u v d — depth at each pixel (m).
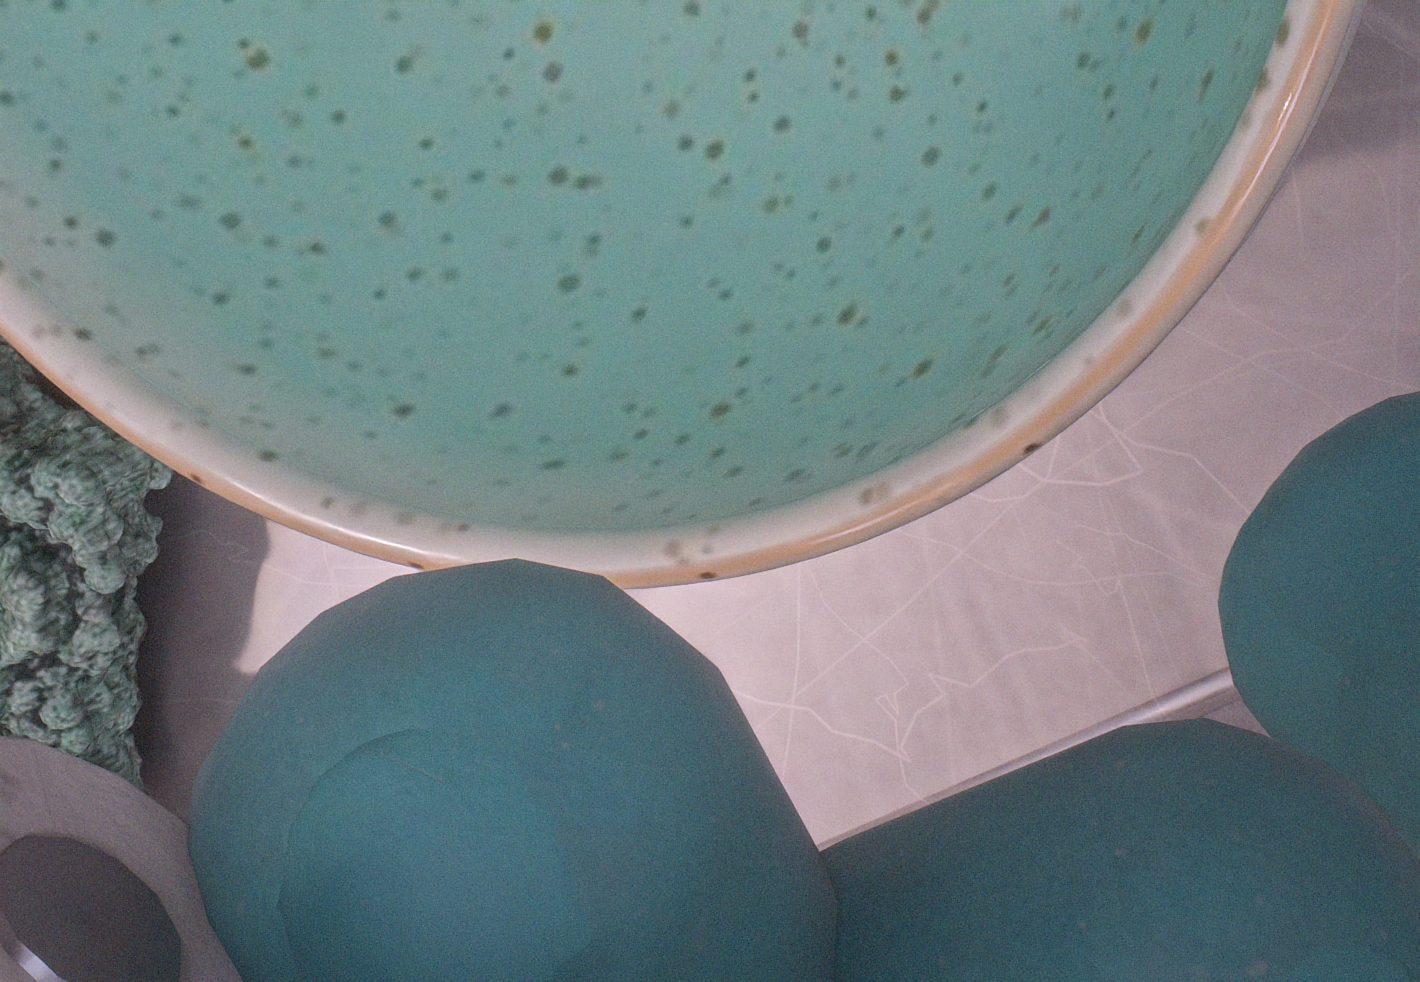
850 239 0.314
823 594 0.360
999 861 0.133
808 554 0.278
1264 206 0.262
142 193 0.317
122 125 0.320
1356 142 0.334
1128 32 0.305
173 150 0.321
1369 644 0.172
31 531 0.370
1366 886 0.131
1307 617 0.175
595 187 0.327
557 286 0.319
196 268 0.314
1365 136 0.333
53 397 0.381
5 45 0.316
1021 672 0.354
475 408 0.307
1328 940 0.129
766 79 0.328
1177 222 0.264
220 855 0.129
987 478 0.272
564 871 0.125
